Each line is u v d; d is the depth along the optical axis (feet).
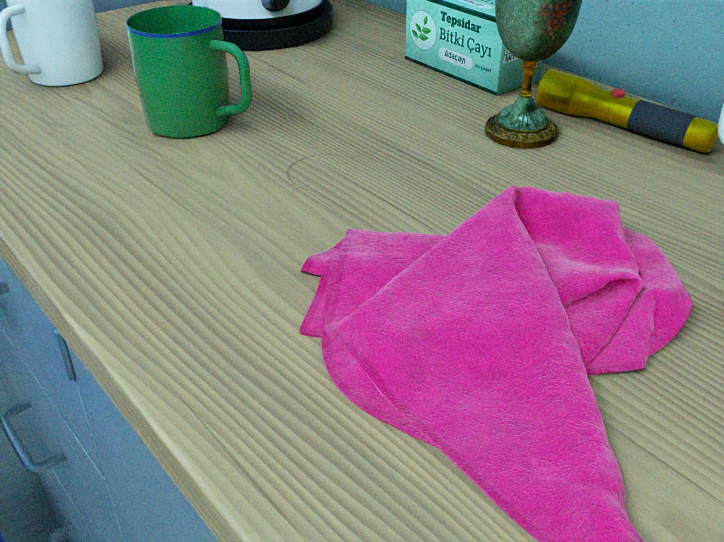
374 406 1.325
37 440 3.445
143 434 1.378
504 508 1.150
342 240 1.761
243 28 2.818
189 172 2.050
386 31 3.015
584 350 1.412
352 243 1.676
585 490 1.133
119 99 2.459
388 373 1.353
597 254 1.612
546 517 1.134
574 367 1.331
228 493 1.184
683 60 2.393
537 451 1.231
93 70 2.576
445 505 1.165
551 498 1.153
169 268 1.682
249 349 1.461
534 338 1.387
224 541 1.204
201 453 1.250
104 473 2.302
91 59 2.551
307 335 1.491
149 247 1.751
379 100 2.449
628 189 1.969
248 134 2.243
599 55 2.624
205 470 1.221
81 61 2.522
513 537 1.118
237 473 1.216
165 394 1.361
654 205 1.902
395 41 2.917
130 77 2.616
